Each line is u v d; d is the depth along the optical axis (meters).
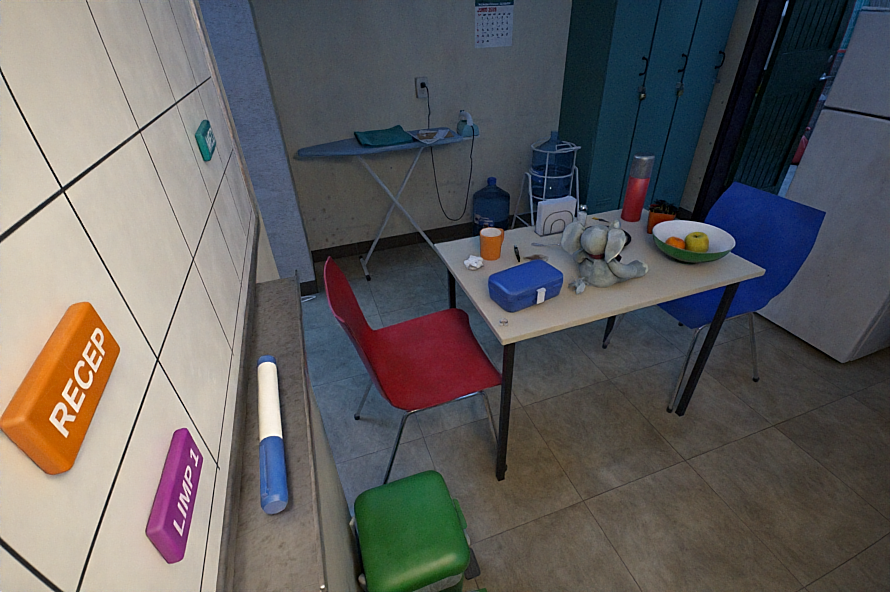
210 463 0.230
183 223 0.273
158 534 0.152
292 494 0.257
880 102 1.597
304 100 2.464
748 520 1.389
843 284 1.848
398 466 1.612
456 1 2.457
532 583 1.259
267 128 2.104
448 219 3.192
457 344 1.528
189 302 0.253
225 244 0.378
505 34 2.637
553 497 1.484
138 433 0.163
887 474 1.496
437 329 1.600
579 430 1.720
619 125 2.731
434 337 1.570
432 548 0.986
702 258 1.293
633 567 1.285
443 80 2.661
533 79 2.849
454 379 1.381
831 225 1.846
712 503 1.442
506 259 1.461
